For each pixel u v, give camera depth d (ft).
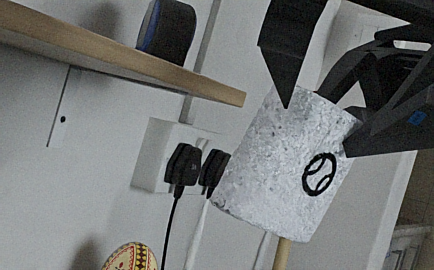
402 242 10.484
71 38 1.300
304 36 0.833
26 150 1.996
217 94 1.873
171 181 2.512
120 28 2.227
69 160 2.182
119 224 2.538
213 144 2.778
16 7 1.157
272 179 1.152
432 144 1.212
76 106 2.141
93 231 2.404
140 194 2.610
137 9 2.278
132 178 2.525
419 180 12.549
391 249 9.846
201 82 1.779
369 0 0.778
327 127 1.174
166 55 1.893
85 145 2.234
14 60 1.857
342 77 1.379
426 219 12.420
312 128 1.157
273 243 3.965
